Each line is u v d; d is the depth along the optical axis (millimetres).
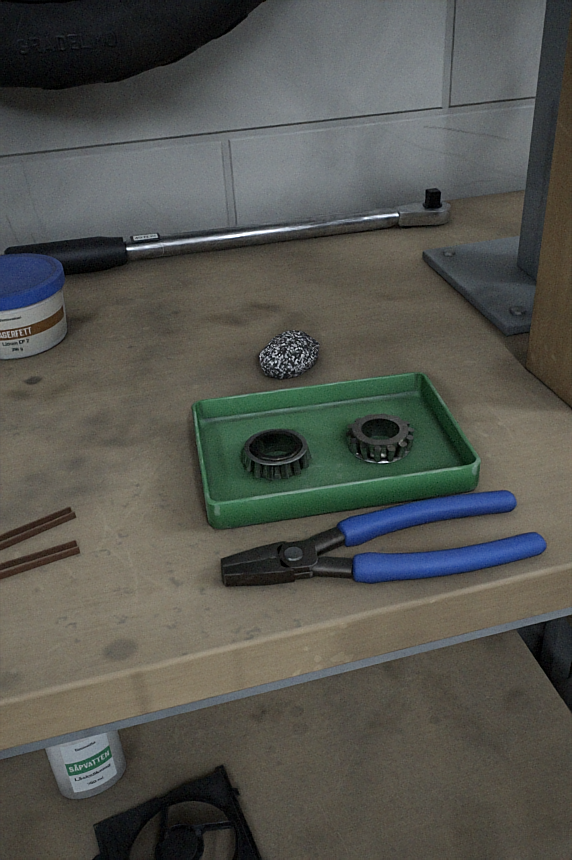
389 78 882
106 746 1109
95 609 445
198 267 833
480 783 1134
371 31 852
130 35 660
